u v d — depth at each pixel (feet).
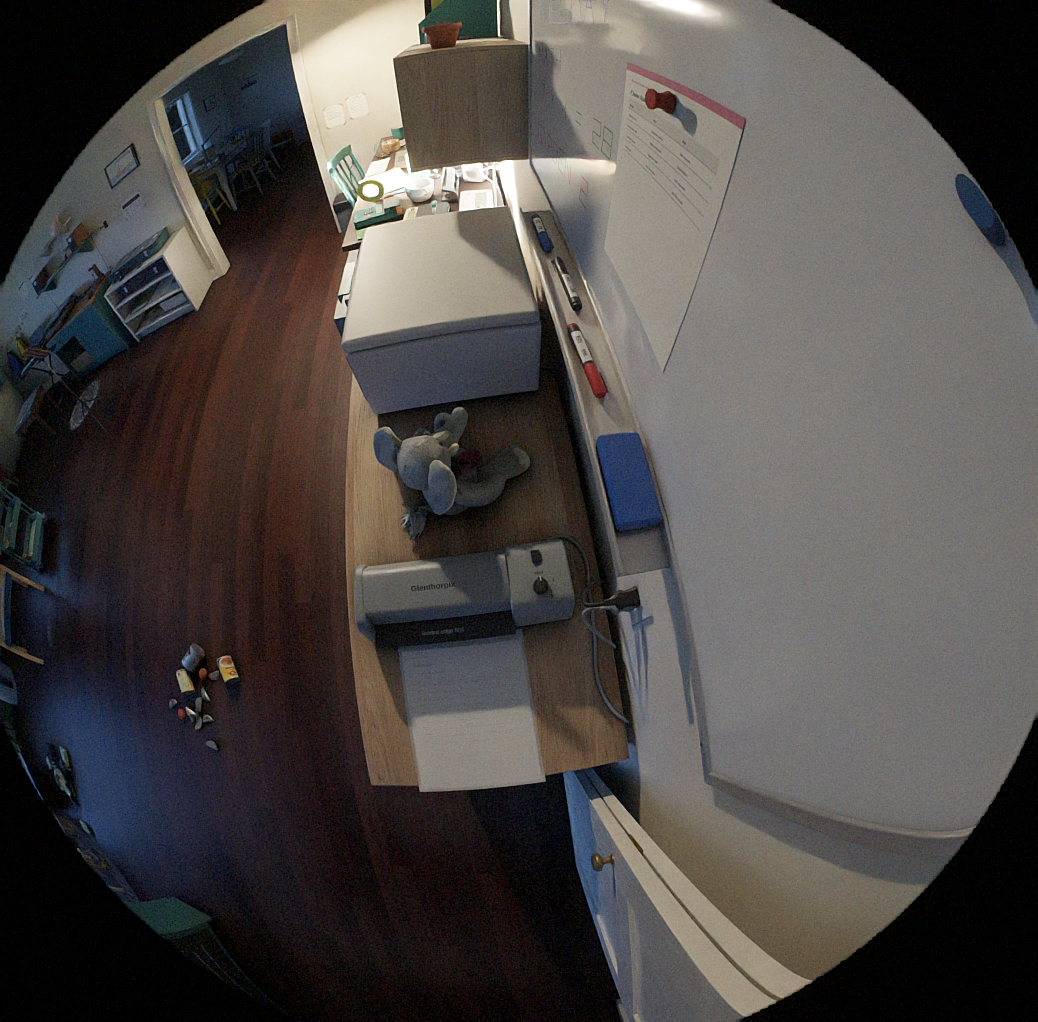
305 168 10.902
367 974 2.769
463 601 2.317
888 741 0.411
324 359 6.704
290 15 1.996
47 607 4.771
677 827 1.531
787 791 0.699
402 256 2.661
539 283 3.568
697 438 1.169
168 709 4.412
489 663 2.453
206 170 7.771
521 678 2.417
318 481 5.826
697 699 1.274
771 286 0.663
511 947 3.252
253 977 1.902
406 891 3.649
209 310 7.656
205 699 4.525
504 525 2.775
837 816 0.481
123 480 5.954
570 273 2.076
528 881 3.768
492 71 1.820
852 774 0.485
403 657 2.462
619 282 1.532
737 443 0.950
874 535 0.511
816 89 0.252
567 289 1.957
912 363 0.367
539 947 3.247
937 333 0.299
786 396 0.716
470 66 1.752
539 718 2.325
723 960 0.402
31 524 5.182
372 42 3.741
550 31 1.143
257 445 6.094
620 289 1.541
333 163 5.118
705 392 1.067
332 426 6.169
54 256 3.735
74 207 2.980
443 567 2.390
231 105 8.909
